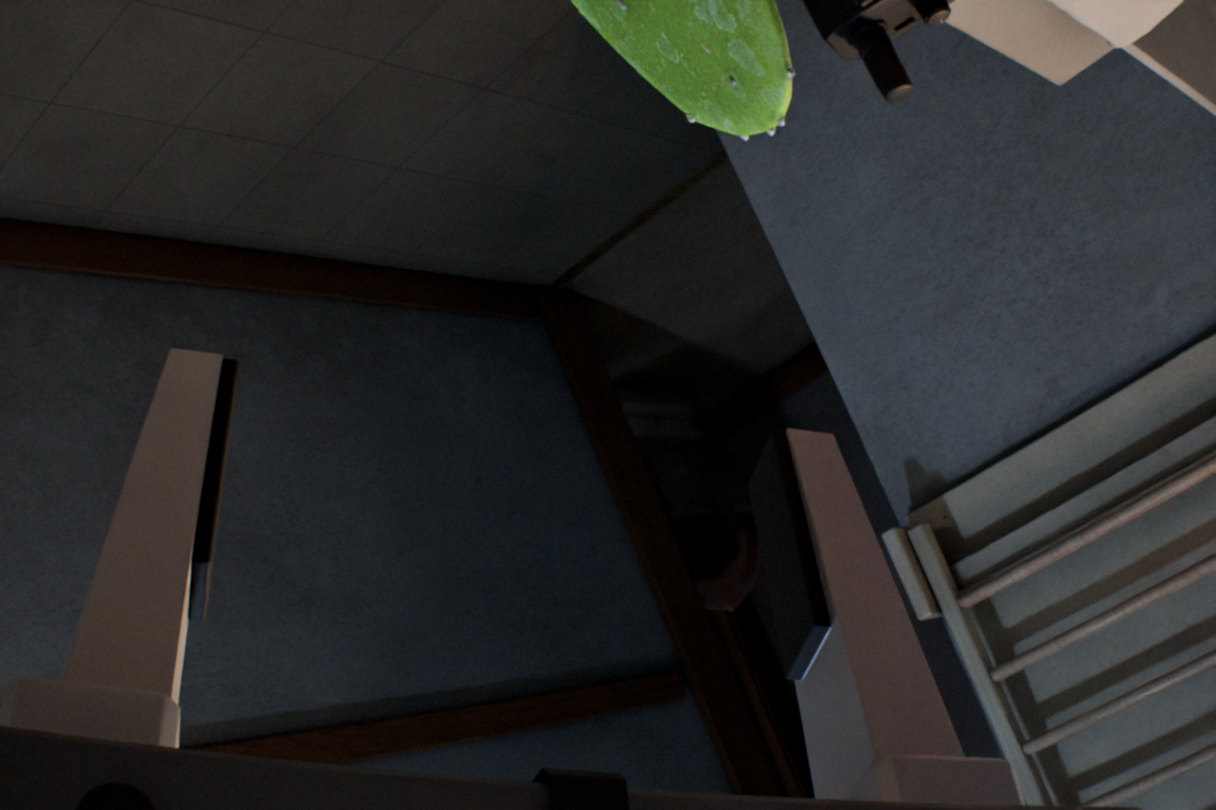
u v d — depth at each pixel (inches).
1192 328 61.78
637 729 108.03
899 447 70.52
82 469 83.64
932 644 157.02
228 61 83.17
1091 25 35.66
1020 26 36.23
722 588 152.96
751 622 171.32
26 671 74.30
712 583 152.59
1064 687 64.27
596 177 113.17
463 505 106.72
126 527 5.90
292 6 81.00
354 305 108.94
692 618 118.49
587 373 125.10
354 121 93.94
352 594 94.57
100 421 86.36
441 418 109.77
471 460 109.86
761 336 158.63
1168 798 60.95
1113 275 64.11
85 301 89.99
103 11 74.80
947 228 69.27
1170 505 61.61
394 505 101.55
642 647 113.31
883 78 23.34
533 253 120.85
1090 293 64.77
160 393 6.56
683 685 114.57
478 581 103.84
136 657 5.42
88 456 84.43
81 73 78.60
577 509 116.13
